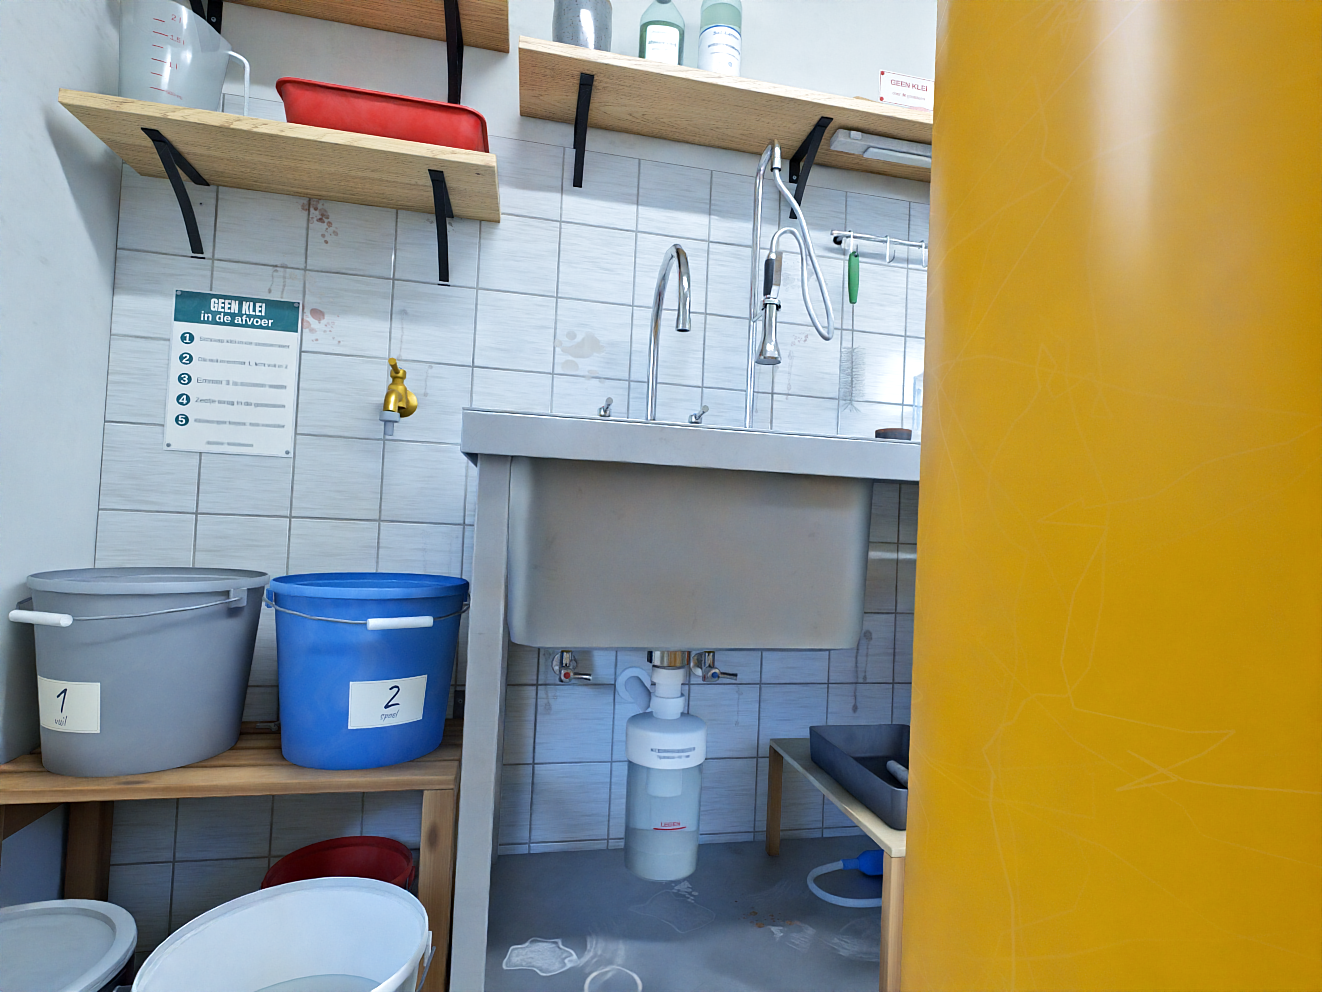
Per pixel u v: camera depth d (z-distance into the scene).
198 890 1.195
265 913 0.904
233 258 1.227
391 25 1.275
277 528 1.233
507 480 0.760
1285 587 0.052
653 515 0.854
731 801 1.400
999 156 0.074
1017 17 0.072
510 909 1.096
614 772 1.351
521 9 1.348
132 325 1.191
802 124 1.328
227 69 1.235
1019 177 0.071
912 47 1.527
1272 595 0.053
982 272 0.076
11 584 0.987
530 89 1.257
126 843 1.174
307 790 0.955
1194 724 0.055
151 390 1.196
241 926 0.882
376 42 1.290
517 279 1.331
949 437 0.081
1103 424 0.062
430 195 1.225
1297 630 0.052
